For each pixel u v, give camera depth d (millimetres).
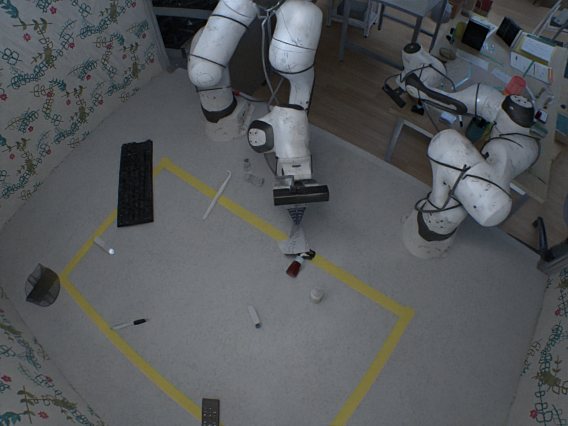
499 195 596
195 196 1068
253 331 855
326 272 931
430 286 895
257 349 831
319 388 775
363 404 747
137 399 756
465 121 1383
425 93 1024
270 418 739
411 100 1446
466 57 1656
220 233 1000
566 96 2605
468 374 758
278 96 2522
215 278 931
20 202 1063
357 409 741
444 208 754
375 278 916
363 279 917
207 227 1011
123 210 1018
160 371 799
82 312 877
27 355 703
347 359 810
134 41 1176
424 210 813
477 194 621
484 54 1677
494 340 797
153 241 992
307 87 822
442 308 860
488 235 964
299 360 814
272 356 821
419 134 2306
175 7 1808
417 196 1044
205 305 893
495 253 932
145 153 1144
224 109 1064
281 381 788
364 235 983
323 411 744
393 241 970
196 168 1123
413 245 928
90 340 835
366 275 922
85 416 671
